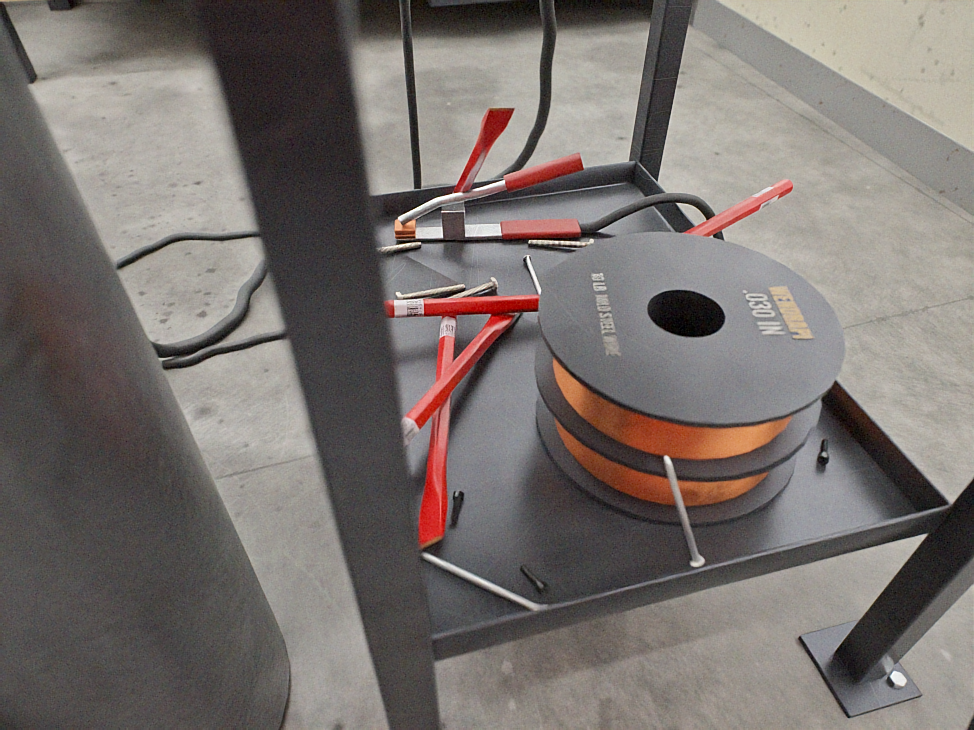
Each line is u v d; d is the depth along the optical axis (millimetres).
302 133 150
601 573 444
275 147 150
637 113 781
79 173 1235
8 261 242
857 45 1319
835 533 436
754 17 1591
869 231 1111
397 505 249
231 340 913
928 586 488
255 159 151
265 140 149
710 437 420
